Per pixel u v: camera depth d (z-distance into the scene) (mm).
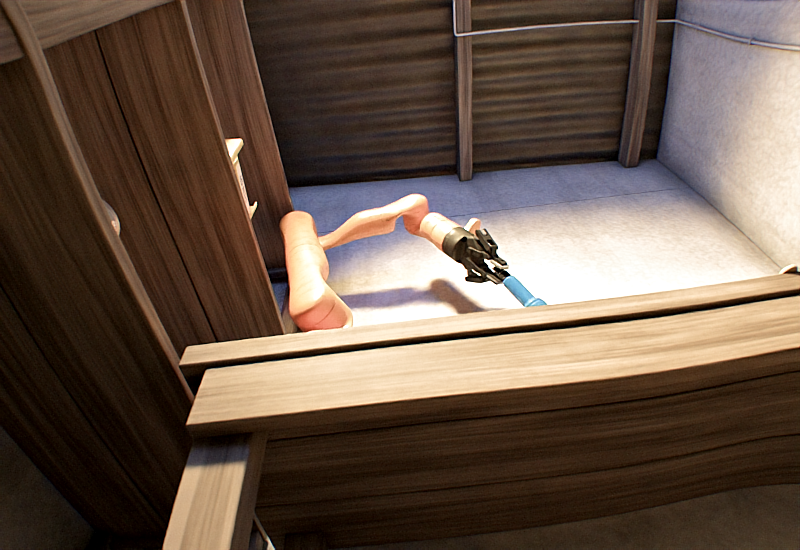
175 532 390
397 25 1627
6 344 523
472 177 1858
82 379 557
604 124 1762
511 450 629
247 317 1026
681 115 1584
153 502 712
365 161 1916
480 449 625
